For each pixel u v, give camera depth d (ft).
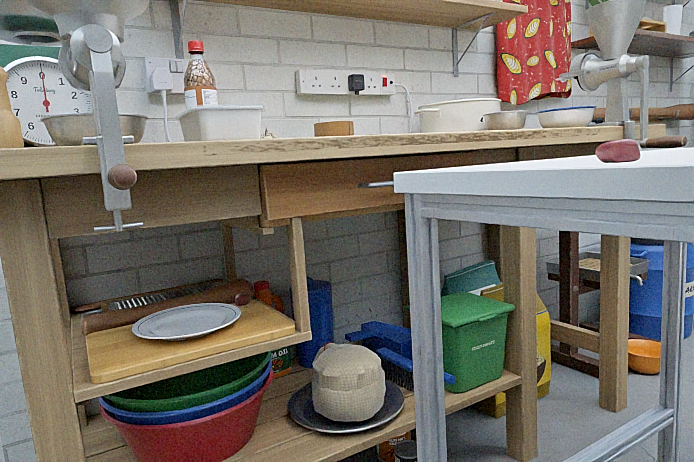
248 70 4.378
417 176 2.091
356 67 4.945
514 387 4.170
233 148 2.394
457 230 5.867
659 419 3.525
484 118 4.380
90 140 2.080
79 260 3.829
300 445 3.305
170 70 3.938
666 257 3.534
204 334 2.882
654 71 7.727
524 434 4.164
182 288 4.113
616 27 3.911
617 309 4.737
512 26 5.736
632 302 6.669
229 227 4.190
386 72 5.136
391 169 3.160
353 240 5.120
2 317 3.604
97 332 3.085
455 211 1.967
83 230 2.338
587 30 6.775
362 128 5.049
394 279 5.447
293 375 4.418
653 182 1.266
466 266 6.001
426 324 2.246
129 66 3.882
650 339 6.271
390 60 5.147
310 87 4.591
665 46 6.951
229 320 2.951
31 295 2.226
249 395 3.200
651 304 6.505
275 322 3.043
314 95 4.735
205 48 4.169
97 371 2.458
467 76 5.720
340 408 3.426
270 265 4.665
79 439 2.386
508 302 4.102
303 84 4.552
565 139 3.694
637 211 1.343
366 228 5.190
